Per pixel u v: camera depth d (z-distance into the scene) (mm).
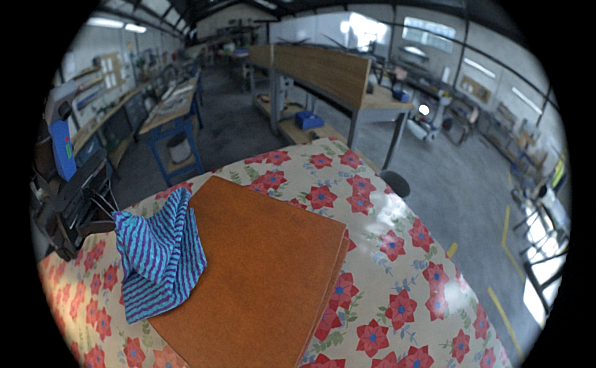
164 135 1192
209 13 11583
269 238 271
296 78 1365
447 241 1311
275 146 2133
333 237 277
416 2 3959
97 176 123
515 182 2361
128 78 2572
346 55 778
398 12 5302
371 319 230
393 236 334
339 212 371
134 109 2252
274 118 2290
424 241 324
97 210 114
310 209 374
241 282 222
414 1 4002
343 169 464
